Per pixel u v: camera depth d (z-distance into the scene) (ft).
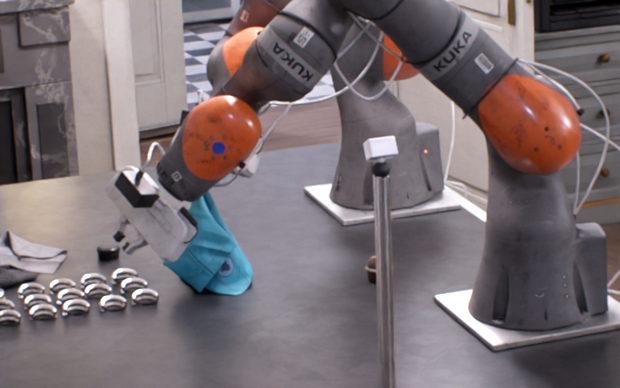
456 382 9.859
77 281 11.775
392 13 9.839
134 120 20.388
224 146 10.062
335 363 10.208
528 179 10.579
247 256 12.144
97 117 20.254
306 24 9.984
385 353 8.690
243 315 11.033
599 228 10.696
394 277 11.605
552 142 10.080
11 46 18.804
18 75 18.916
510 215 10.473
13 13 18.718
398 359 10.227
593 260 10.621
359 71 12.803
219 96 10.197
